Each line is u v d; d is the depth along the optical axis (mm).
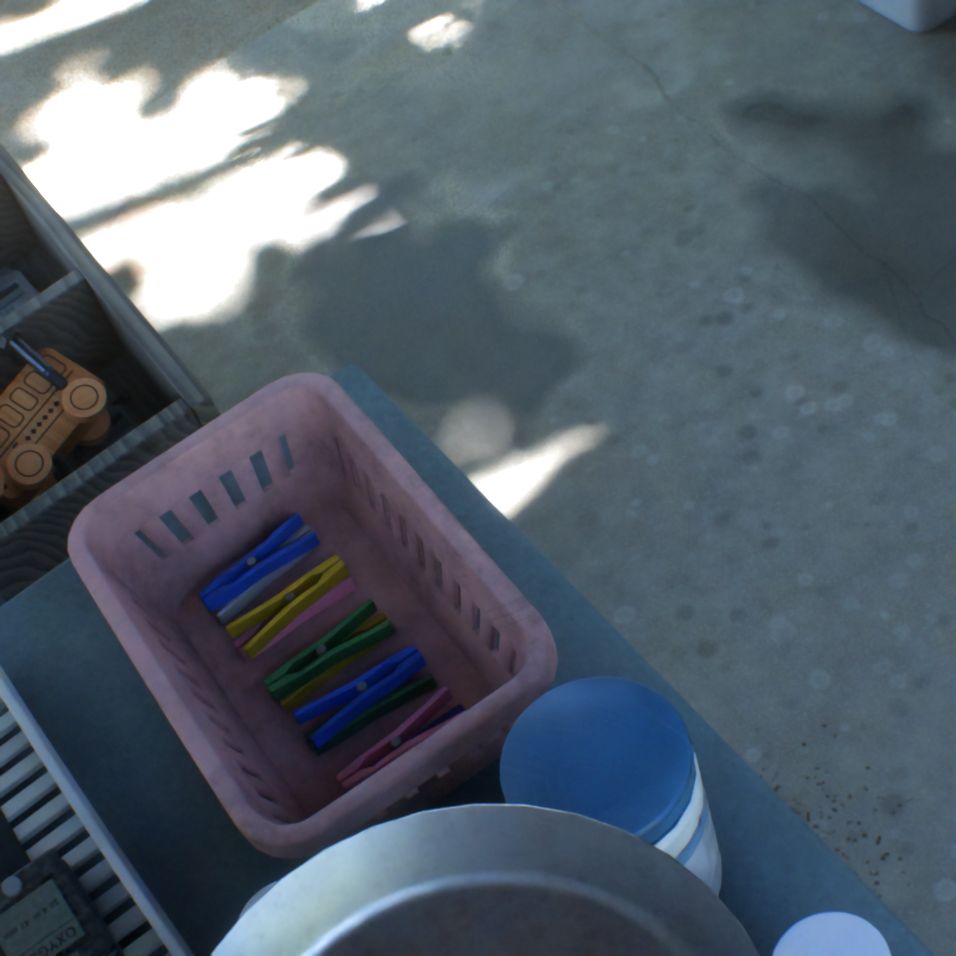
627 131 2319
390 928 551
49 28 2835
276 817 773
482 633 820
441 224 2286
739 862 757
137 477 875
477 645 833
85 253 1539
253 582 896
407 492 829
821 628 1780
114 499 870
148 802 847
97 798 855
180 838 830
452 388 2102
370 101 2486
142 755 865
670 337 2073
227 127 2528
